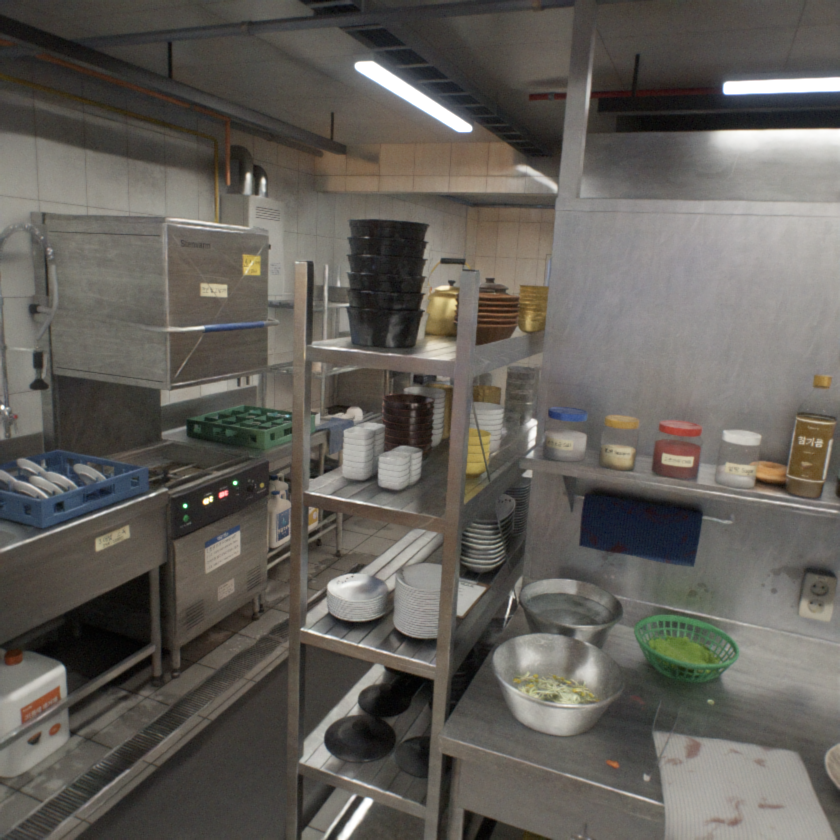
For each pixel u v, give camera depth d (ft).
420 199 21.538
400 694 6.731
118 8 7.635
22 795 7.689
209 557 10.201
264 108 12.260
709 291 5.696
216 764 8.328
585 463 5.720
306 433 5.268
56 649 10.539
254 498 11.051
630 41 7.799
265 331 10.811
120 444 11.128
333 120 12.305
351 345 5.268
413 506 5.144
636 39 7.723
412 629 5.465
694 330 5.791
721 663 5.381
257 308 10.544
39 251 9.510
